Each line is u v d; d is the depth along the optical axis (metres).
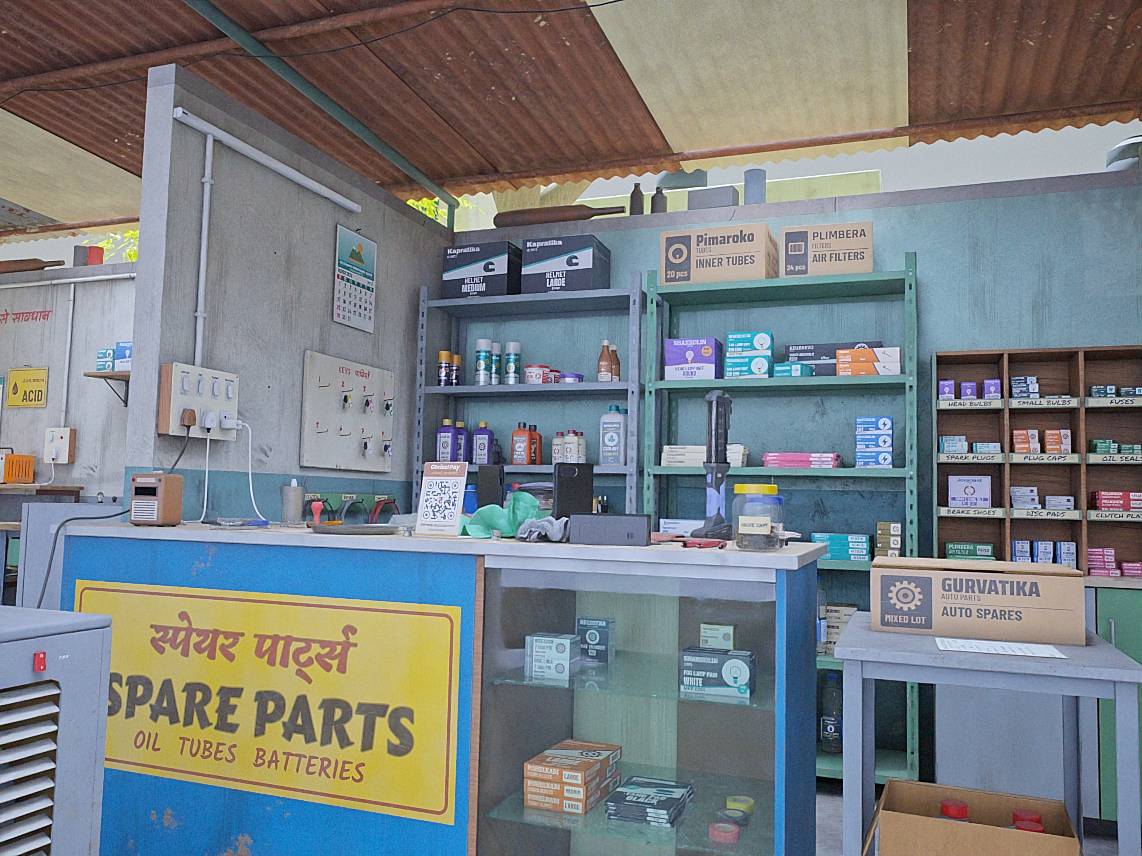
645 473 3.399
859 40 2.919
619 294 3.494
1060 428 3.237
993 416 3.317
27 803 1.369
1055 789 2.804
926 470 3.394
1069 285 3.273
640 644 2.213
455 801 1.780
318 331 3.221
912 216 3.481
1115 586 2.783
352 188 3.420
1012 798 1.771
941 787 1.822
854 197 3.563
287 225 3.063
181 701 2.032
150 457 2.520
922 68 3.110
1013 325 3.328
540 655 1.829
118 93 3.510
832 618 3.286
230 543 2.019
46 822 1.388
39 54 3.263
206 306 2.711
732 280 3.381
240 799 1.957
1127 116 3.342
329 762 1.886
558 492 1.923
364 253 3.477
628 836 2.187
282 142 3.041
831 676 3.298
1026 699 2.851
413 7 2.787
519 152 3.892
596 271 3.667
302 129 3.732
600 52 3.071
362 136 3.564
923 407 3.415
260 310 2.935
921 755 3.325
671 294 3.570
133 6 2.915
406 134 3.750
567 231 3.985
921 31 2.895
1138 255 3.203
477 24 2.963
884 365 3.173
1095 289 3.243
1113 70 3.071
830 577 3.485
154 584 2.086
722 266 3.400
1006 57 2.993
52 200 4.683
